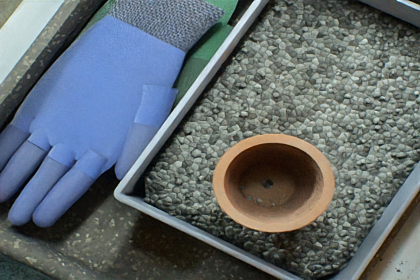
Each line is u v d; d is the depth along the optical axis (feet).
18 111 1.898
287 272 1.647
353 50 1.727
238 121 1.707
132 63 1.815
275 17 1.745
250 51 1.720
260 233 1.665
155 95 1.772
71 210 1.938
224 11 1.804
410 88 1.710
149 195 1.687
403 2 1.634
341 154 1.705
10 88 1.845
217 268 1.914
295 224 1.467
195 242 1.923
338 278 1.657
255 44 1.723
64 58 1.896
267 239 1.664
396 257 1.968
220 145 1.690
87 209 1.938
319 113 1.712
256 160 1.642
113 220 1.933
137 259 1.921
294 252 1.661
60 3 2.063
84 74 1.852
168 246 1.923
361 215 1.669
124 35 1.846
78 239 1.929
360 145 1.711
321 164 1.478
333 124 1.708
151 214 1.591
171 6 1.831
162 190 1.681
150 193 1.686
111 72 1.833
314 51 1.733
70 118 1.824
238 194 1.612
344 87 1.711
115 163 1.950
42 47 1.855
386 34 1.731
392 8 1.687
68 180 1.793
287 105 1.717
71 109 1.837
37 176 1.830
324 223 1.661
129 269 1.918
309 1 1.752
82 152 1.804
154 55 1.809
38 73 1.887
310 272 1.660
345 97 1.710
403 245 1.971
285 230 1.466
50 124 1.847
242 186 1.662
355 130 1.710
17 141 1.874
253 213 1.539
